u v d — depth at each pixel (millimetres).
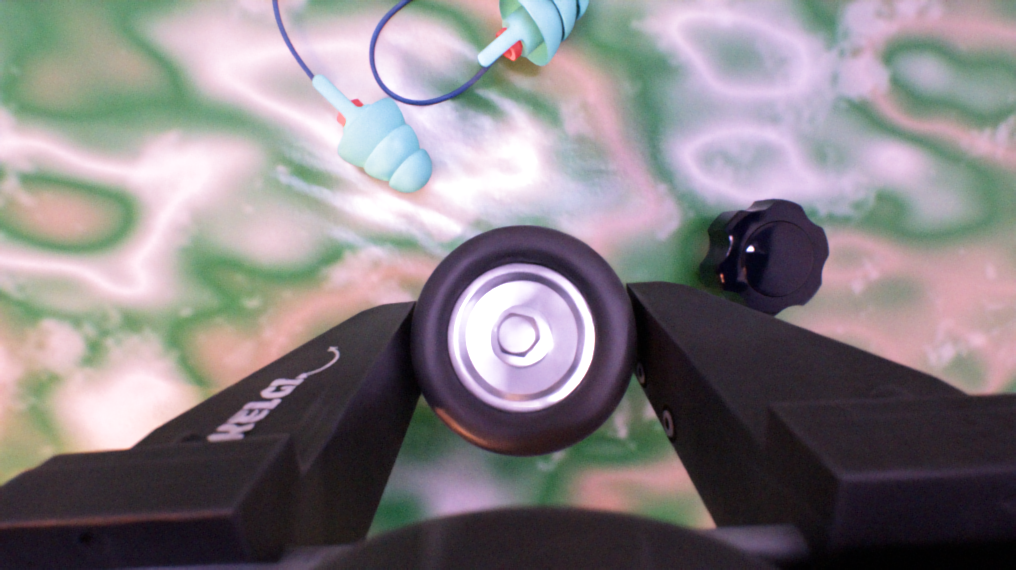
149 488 50
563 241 111
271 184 183
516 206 192
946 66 204
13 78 172
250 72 179
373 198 187
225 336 187
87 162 176
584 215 195
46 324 180
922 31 201
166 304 184
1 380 181
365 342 102
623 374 101
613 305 104
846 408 52
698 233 200
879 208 207
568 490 206
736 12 193
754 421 61
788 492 51
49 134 174
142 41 174
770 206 175
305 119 182
